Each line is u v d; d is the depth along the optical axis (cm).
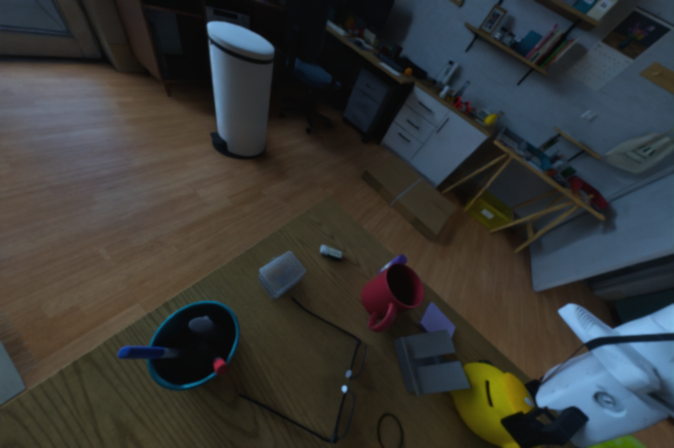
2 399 60.1
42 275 78.4
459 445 32.5
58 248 84.7
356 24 250.7
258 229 124.2
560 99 184.5
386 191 185.2
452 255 180.2
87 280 82.3
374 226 164.4
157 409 23.4
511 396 29.8
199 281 32.3
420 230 180.4
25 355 66.3
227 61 106.8
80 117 123.4
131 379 23.9
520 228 243.8
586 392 22.4
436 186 236.6
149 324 27.2
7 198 88.0
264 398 27.2
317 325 35.0
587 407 22.2
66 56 144.7
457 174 263.2
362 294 40.7
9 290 73.1
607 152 183.2
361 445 28.1
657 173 172.0
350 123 260.0
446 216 195.2
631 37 150.6
